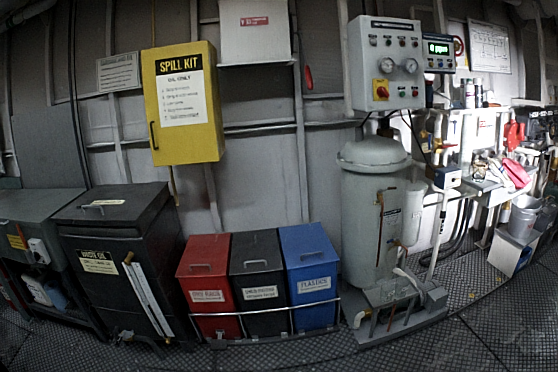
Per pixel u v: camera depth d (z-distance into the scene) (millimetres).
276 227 1487
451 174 1021
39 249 723
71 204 945
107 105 1288
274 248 1243
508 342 732
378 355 972
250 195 1522
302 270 1093
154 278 905
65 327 913
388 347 1011
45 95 1158
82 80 1203
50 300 906
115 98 1249
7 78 1030
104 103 1282
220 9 1048
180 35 1271
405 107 944
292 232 1391
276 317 1131
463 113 1227
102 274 865
